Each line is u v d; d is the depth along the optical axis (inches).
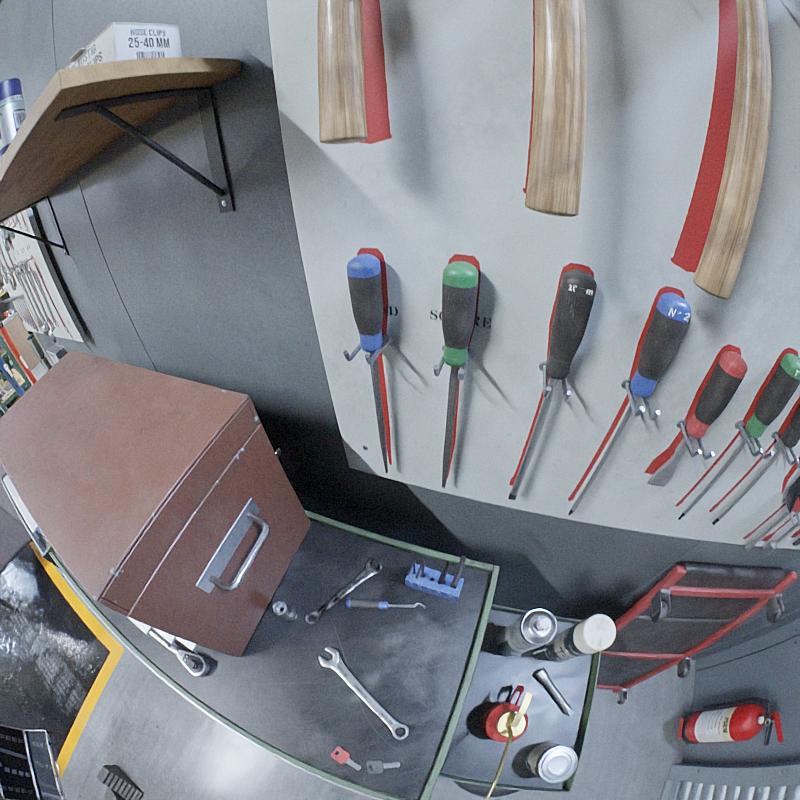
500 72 6.30
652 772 22.55
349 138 7.19
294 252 14.23
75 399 17.48
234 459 16.16
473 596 21.24
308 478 29.08
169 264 17.17
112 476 12.69
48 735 21.83
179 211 14.25
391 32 6.13
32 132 4.37
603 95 5.69
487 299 11.67
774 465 10.31
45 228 18.74
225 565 16.12
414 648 18.84
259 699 15.96
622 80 5.11
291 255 14.39
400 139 8.69
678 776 18.86
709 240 5.81
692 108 4.63
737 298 7.50
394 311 13.39
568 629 19.24
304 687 16.85
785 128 3.09
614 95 5.54
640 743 27.60
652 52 4.05
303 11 5.85
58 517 10.75
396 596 21.65
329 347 15.94
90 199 15.09
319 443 24.37
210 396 16.54
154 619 11.20
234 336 19.61
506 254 10.29
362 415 18.55
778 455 9.20
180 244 15.83
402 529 29.74
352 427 19.62
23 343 120.96
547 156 5.51
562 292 9.62
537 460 16.30
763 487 11.36
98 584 8.80
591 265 9.38
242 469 16.88
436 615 20.45
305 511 26.51
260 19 6.74
